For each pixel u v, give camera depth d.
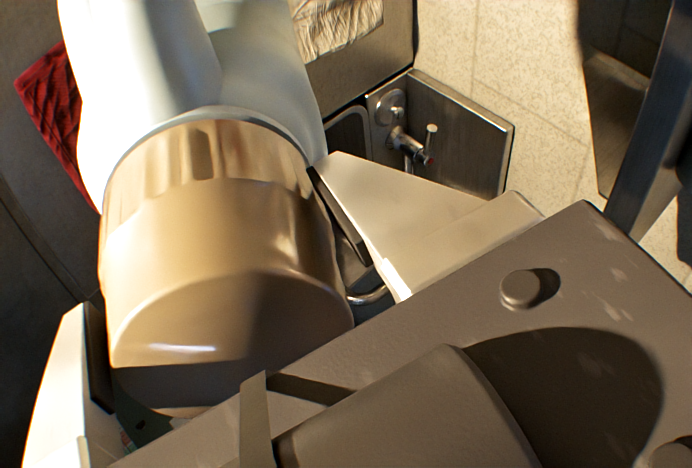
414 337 0.079
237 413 0.078
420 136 0.960
